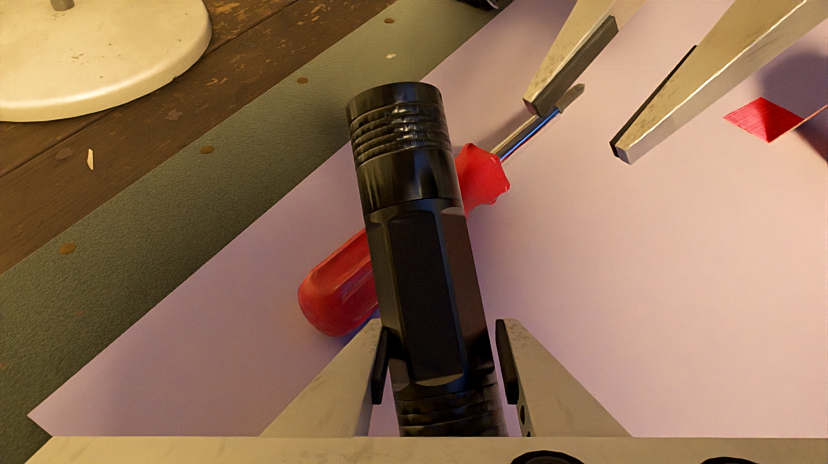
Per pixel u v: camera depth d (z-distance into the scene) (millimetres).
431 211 150
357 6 465
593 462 64
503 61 398
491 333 254
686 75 149
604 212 301
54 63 377
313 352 249
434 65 399
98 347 255
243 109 369
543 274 275
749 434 222
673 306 261
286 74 402
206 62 414
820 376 237
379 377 132
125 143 355
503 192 292
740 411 228
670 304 262
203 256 288
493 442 68
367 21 449
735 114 352
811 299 262
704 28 421
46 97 363
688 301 263
